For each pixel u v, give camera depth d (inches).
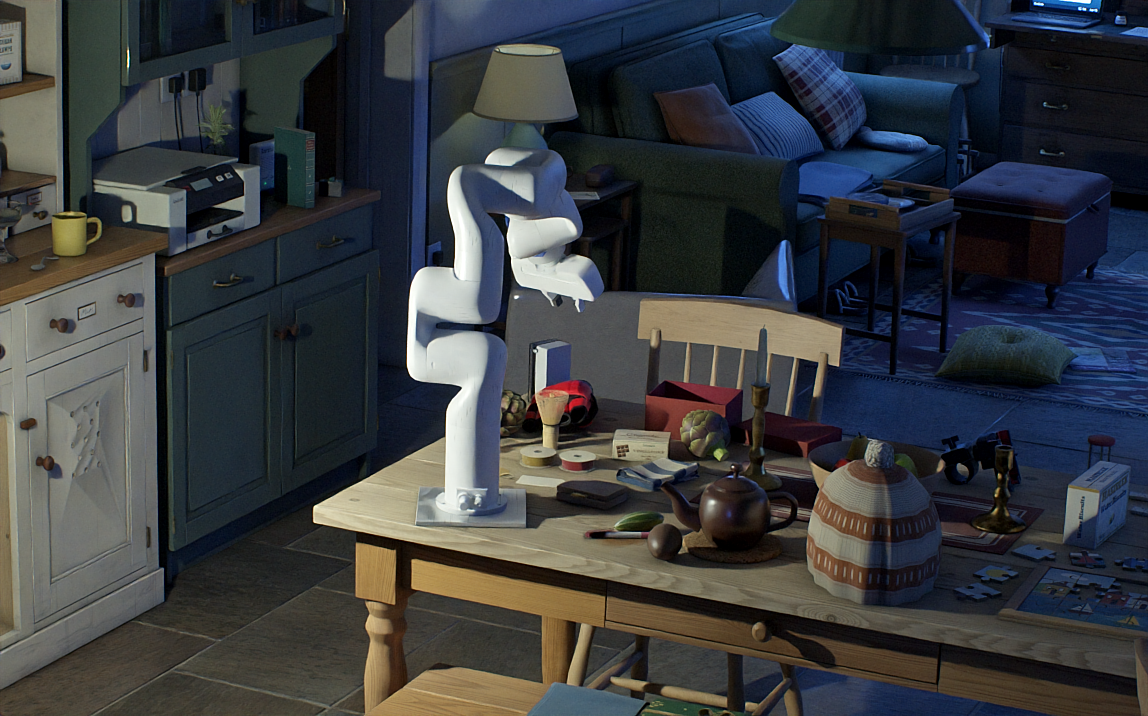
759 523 181.65
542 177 185.32
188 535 259.32
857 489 175.43
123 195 253.24
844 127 392.62
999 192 371.95
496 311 185.89
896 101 404.96
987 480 199.98
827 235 339.05
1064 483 199.76
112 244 240.49
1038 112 441.48
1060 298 378.98
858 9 176.70
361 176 331.11
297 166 274.59
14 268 230.99
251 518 273.23
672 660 244.54
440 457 201.60
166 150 268.44
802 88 390.66
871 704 235.66
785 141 376.30
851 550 174.14
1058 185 376.17
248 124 288.31
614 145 351.51
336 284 278.46
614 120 360.71
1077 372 341.66
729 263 348.05
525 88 330.07
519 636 249.22
